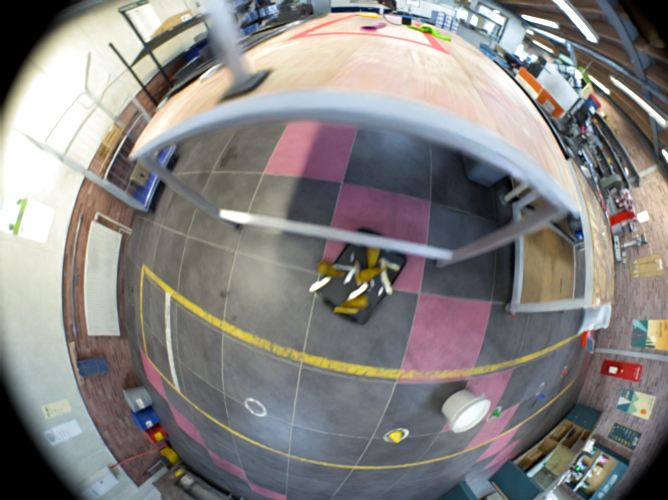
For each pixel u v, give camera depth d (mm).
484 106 159
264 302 944
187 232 1036
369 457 670
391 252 995
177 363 805
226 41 68
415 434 725
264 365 863
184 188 544
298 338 905
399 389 831
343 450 699
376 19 351
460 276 963
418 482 460
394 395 822
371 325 919
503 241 450
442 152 1141
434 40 256
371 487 488
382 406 805
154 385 653
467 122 149
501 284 944
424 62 183
